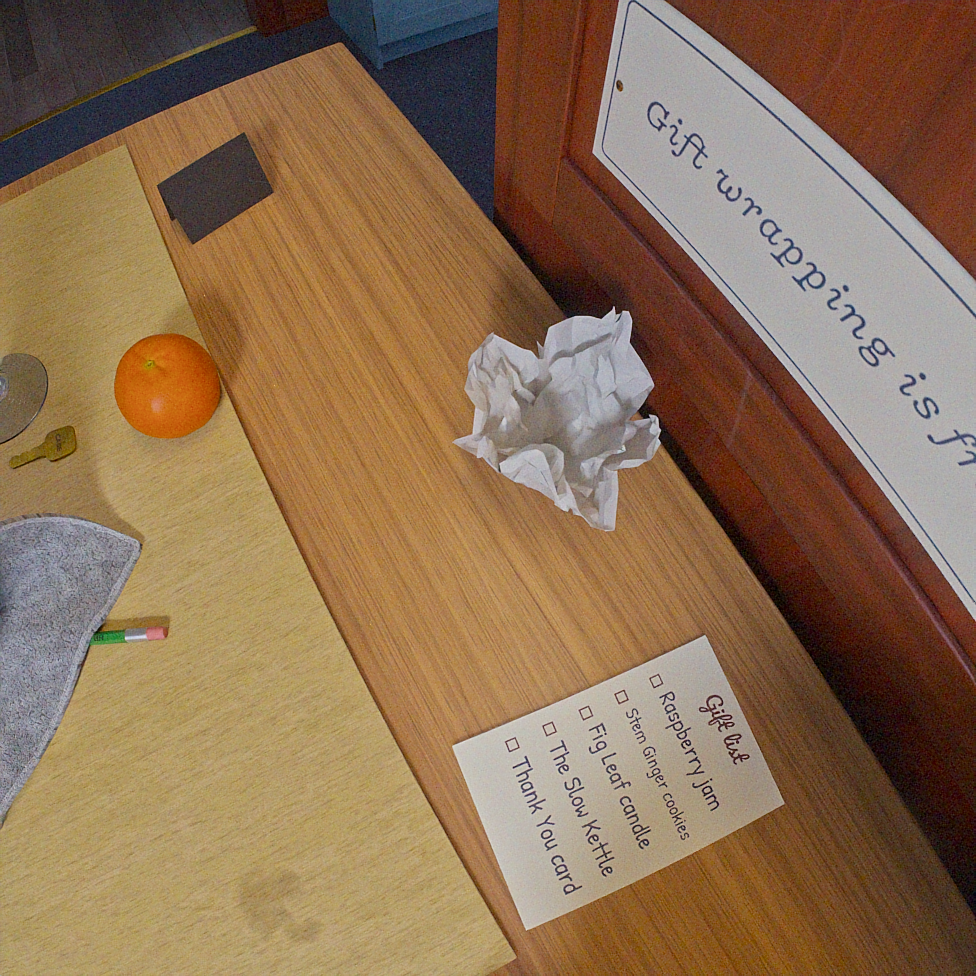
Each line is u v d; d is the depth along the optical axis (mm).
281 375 402
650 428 315
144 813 301
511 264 436
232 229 450
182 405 347
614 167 318
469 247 442
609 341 328
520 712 328
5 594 328
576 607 349
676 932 286
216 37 1973
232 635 338
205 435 383
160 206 461
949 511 225
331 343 411
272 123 496
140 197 461
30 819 296
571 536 364
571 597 351
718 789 310
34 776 305
